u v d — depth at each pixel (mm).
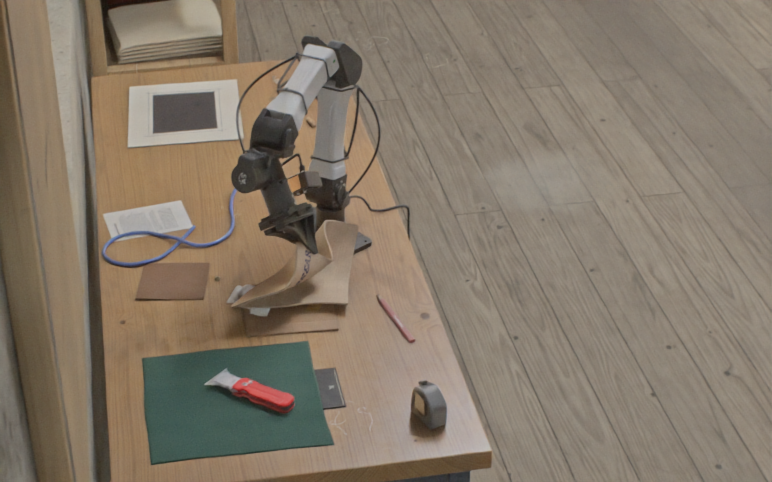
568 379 4052
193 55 4568
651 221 4759
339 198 3084
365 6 6350
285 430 2606
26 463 1368
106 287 3017
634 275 4489
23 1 1419
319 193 3076
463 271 4533
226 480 2497
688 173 5025
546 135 5286
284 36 6096
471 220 4791
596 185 4968
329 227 2993
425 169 5091
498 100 5537
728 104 5472
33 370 1390
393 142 5267
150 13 4713
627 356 4135
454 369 2749
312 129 3594
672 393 3984
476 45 5972
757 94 5541
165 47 4541
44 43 1715
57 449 1443
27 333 1367
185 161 3472
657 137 5256
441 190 4964
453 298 4408
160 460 2544
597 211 4821
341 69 2952
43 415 1419
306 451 2557
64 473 1460
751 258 4554
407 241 3140
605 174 5032
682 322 4269
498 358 4144
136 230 3207
